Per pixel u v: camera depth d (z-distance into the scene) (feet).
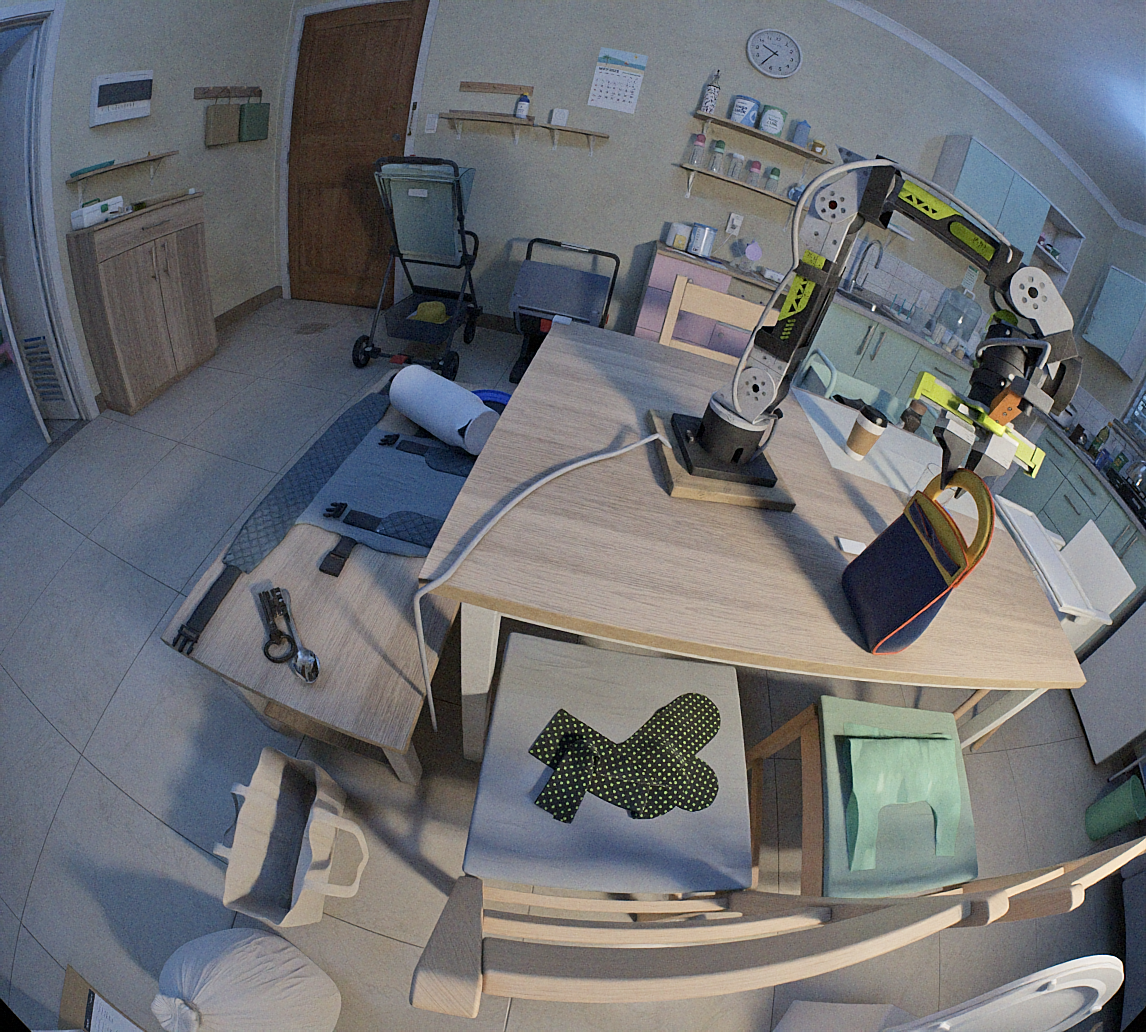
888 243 6.562
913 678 1.494
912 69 4.206
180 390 5.661
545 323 6.642
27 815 1.124
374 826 2.510
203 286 5.590
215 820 2.091
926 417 6.843
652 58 5.319
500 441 2.061
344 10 4.651
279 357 6.879
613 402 2.545
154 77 2.867
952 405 1.230
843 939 0.542
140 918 1.199
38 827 1.134
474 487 1.799
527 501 1.800
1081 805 2.691
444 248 6.231
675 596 1.582
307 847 1.741
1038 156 4.173
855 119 5.252
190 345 5.768
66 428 4.346
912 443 3.296
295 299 8.993
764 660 1.477
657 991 0.449
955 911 0.503
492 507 1.736
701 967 0.513
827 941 0.555
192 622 1.878
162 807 1.955
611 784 1.835
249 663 1.864
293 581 2.299
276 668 1.897
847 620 1.635
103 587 3.021
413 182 5.222
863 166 1.089
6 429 3.816
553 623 1.477
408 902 2.150
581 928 0.895
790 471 2.404
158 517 3.878
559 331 3.213
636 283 8.111
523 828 1.624
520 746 1.919
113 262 3.549
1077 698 3.975
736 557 1.794
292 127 6.322
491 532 1.640
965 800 1.813
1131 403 4.586
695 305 4.083
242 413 5.549
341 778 2.706
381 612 2.312
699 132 6.098
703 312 4.114
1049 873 0.836
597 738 2.004
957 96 4.197
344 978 1.571
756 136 5.807
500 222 7.642
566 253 7.912
